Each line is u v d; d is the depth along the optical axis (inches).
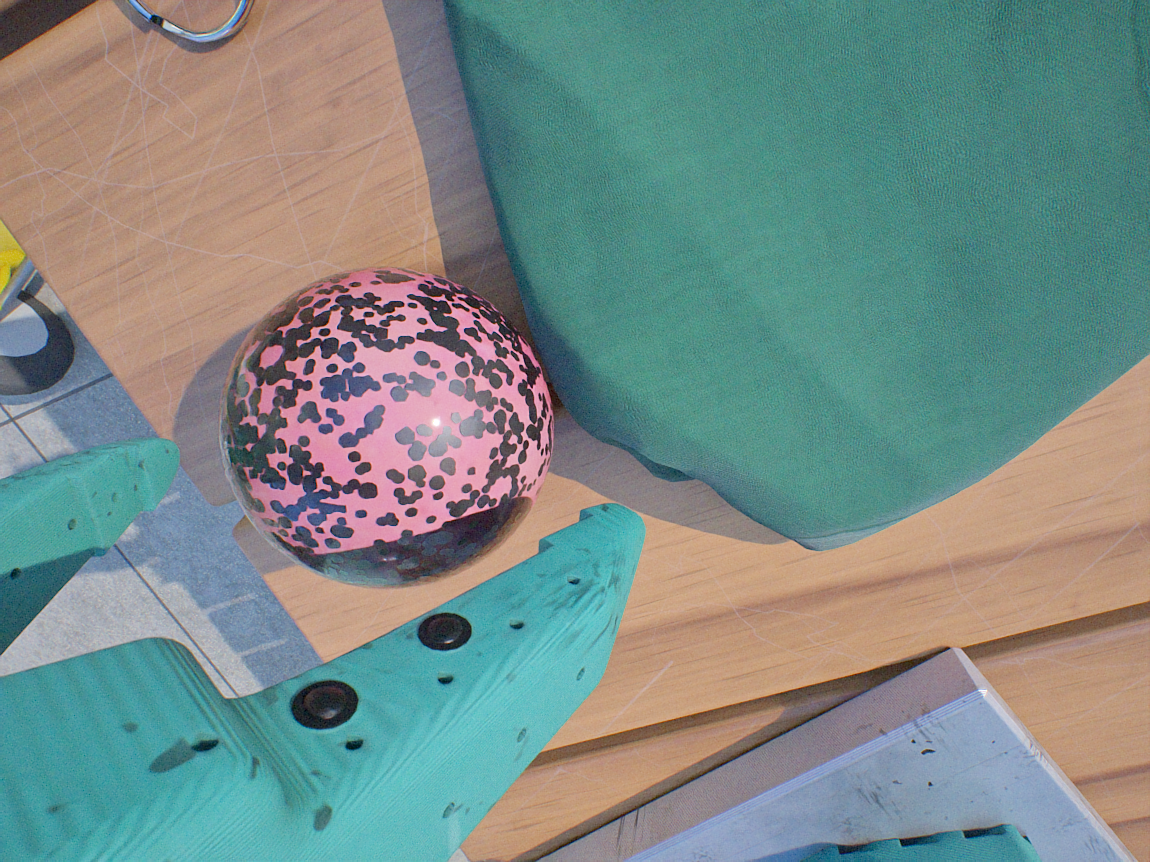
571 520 6.45
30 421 41.33
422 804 2.21
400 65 4.90
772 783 6.99
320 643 7.32
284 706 2.22
